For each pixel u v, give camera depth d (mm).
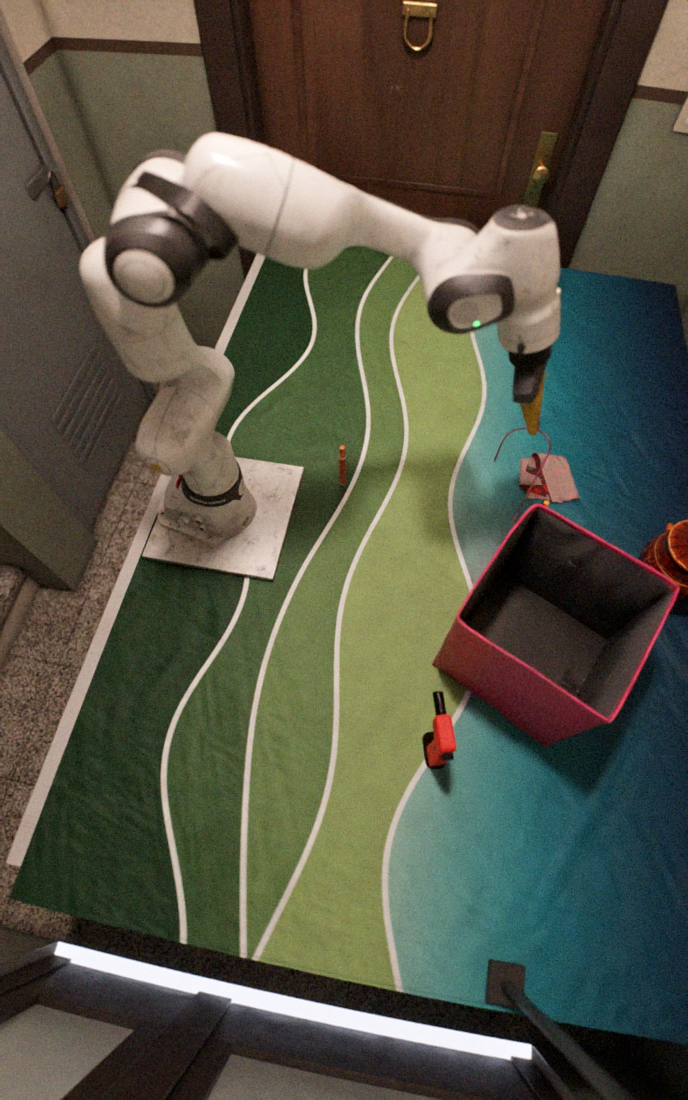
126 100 1530
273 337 1506
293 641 1103
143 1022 1203
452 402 1401
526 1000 727
